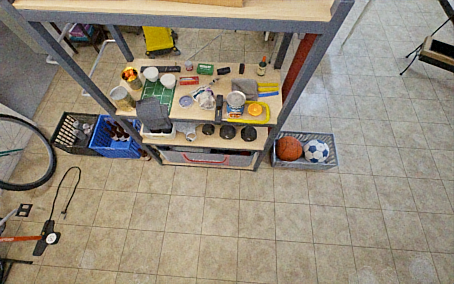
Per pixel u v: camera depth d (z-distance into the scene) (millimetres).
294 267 1538
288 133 1835
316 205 1725
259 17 511
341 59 2420
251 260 1559
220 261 1557
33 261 1562
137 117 1042
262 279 1507
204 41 2556
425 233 1632
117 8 516
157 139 1374
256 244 1604
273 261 1555
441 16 2738
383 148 1941
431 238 1617
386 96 2193
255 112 991
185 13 515
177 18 526
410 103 2154
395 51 2471
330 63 2394
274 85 1092
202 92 1043
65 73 2346
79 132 1897
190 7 516
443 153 1917
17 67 2388
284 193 1768
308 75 682
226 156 1562
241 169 1812
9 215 1481
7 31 2648
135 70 1015
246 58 2433
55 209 1720
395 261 1552
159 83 1105
